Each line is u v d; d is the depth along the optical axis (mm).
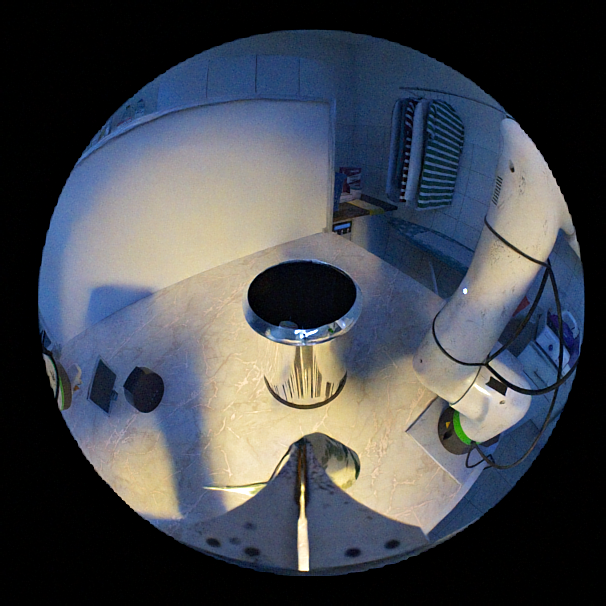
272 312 536
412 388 548
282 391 477
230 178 807
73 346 576
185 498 299
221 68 576
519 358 772
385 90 1096
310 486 66
